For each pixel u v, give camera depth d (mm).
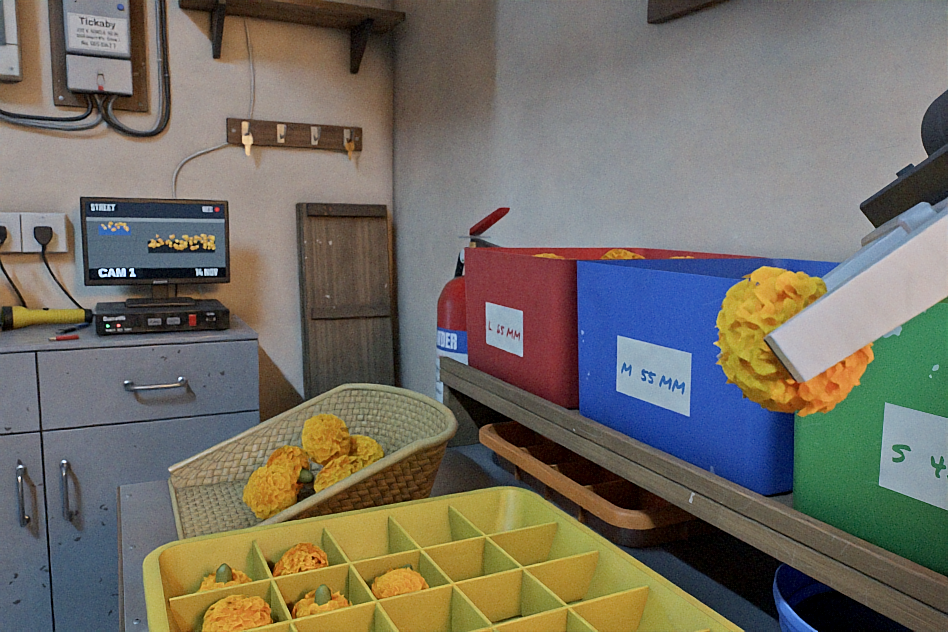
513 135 1380
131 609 548
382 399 871
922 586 380
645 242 1052
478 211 1525
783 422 511
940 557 397
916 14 688
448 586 512
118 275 1574
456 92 1595
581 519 708
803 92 803
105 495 1459
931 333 391
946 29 664
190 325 1543
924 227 179
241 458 811
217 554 567
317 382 1816
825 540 432
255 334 1547
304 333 1852
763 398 198
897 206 257
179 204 1608
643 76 1040
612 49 1100
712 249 935
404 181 1899
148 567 520
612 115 1107
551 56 1251
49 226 1593
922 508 404
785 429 513
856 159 749
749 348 196
